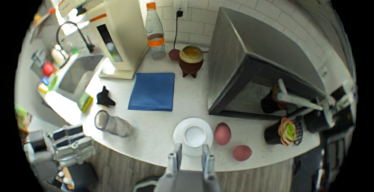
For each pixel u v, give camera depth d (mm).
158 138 309
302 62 160
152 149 290
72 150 87
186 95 393
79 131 144
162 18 430
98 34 221
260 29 199
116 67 382
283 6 202
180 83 419
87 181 502
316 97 126
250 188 791
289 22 252
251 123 348
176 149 178
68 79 473
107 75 393
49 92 327
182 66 363
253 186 800
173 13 398
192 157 286
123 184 769
